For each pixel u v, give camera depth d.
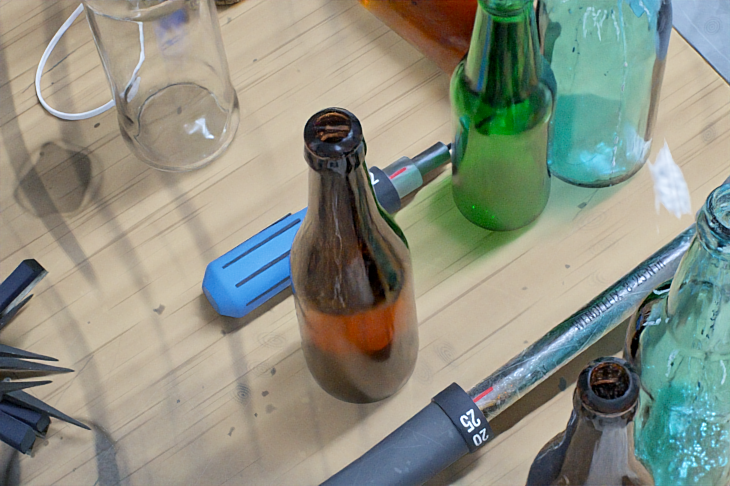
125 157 1.014
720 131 1.002
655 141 1.001
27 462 0.929
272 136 1.015
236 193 0.999
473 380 0.938
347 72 1.033
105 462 0.927
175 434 0.933
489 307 0.958
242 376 0.946
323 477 0.917
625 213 0.980
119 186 1.005
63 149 1.019
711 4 1.043
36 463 0.929
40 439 0.935
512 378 0.898
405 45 1.040
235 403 0.939
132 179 1.007
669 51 1.029
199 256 0.981
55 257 0.986
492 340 0.948
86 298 0.973
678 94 1.015
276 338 0.956
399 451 0.883
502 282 0.964
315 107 1.023
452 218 0.984
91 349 0.958
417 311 0.959
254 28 1.051
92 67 1.045
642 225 0.976
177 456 0.927
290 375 0.945
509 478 0.911
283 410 0.936
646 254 0.968
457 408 0.886
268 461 0.923
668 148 0.998
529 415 0.927
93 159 1.015
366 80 1.030
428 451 0.883
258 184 1.001
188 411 0.938
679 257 0.914
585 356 0.941
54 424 0.939
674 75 1.021
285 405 0.937
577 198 0.986
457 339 0.950
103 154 1.016
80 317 0.968
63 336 0.963
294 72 1.035
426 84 1.026
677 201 0.982
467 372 0.941
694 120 1.006
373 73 1.032
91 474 0.924
